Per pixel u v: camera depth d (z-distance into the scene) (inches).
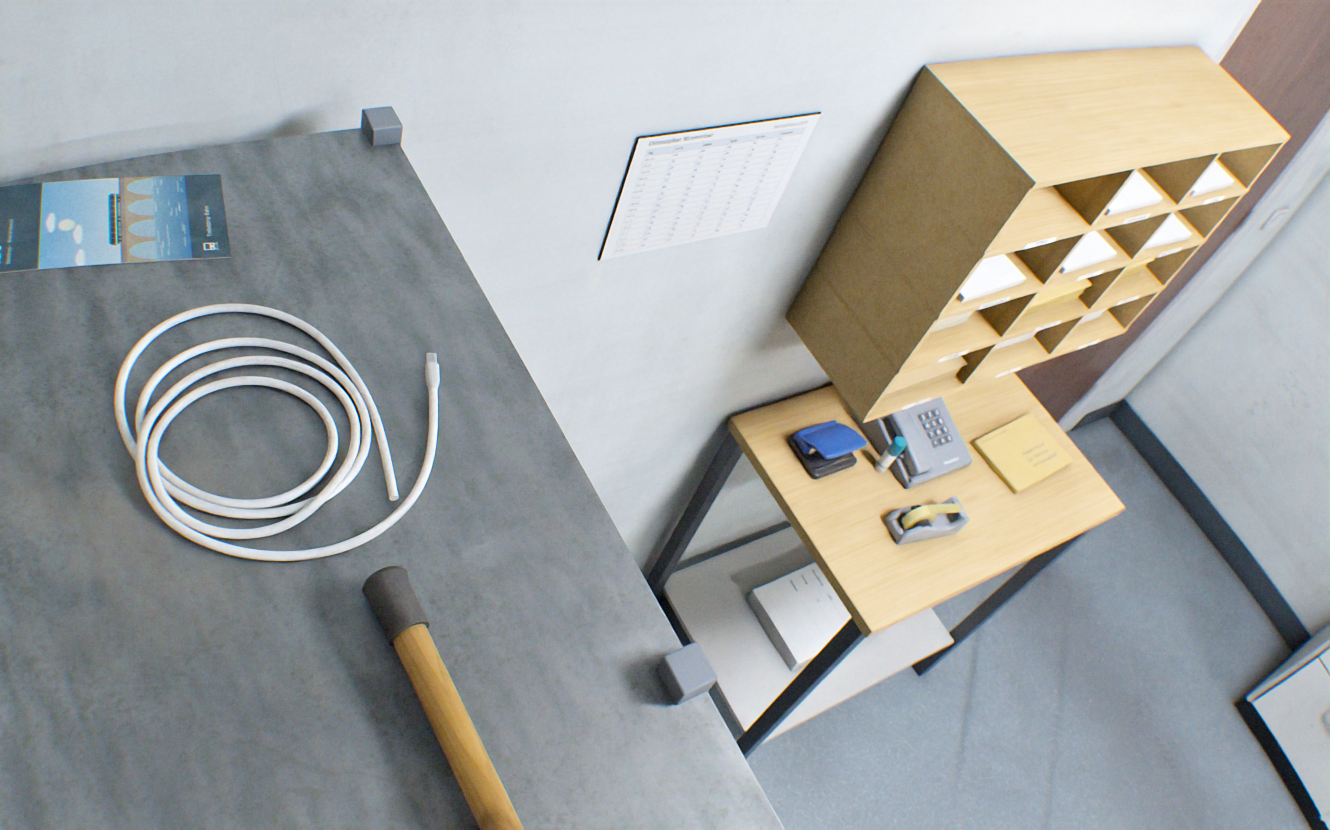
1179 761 115.77
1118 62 64.26
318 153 36.57
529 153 46.57
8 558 24.82
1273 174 104.86
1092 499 86.26
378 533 28.07
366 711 25.29
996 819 105.11
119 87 33.87
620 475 79.72
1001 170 53.84
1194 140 60.87
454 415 31.37
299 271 33.07
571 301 57.50
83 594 24.94
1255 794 115.70
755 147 54.52
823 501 77.81
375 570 27.59
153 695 24.02
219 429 28.83
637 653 28.28
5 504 25.63
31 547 25.20
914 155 58.61
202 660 24.88
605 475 78.31
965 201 56.34
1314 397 122.02
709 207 56.73
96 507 26.40
